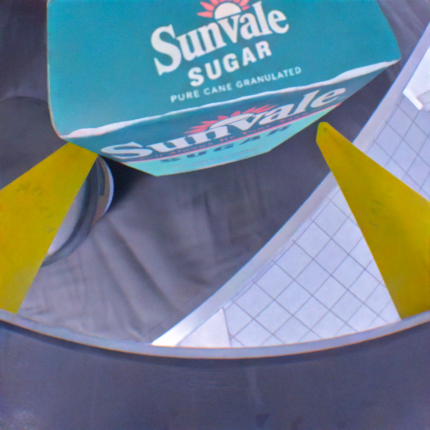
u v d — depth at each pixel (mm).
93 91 67
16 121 137
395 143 1103
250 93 68
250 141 127
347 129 239
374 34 74
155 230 207
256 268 197
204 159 144
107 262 195
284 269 923
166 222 209
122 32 73
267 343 804
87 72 69
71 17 75
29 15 278
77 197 125
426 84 1086
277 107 88
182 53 71
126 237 204
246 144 132
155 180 222
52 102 67
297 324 832
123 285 188
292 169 226
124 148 89
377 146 1100
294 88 69
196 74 69
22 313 170
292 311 855
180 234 206
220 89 68
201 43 72
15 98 143
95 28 74
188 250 201
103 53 71
